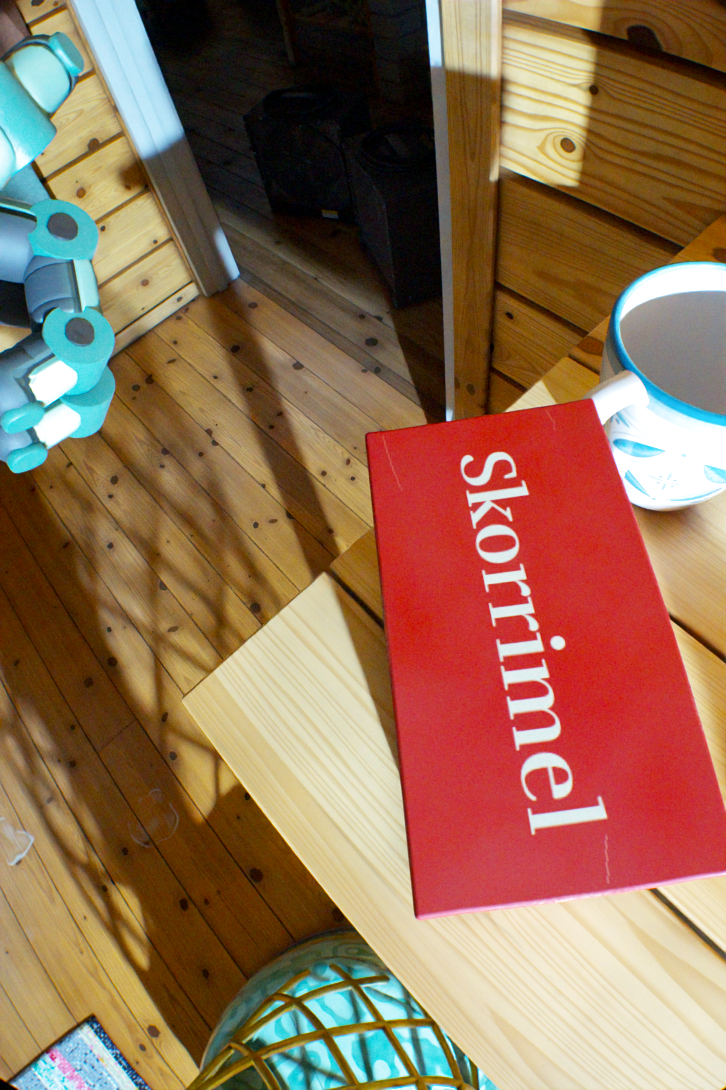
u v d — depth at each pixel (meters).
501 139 0.502
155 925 0.846
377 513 0.168
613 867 0.118
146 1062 0.747
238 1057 0.594
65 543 1.217
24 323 0.111
